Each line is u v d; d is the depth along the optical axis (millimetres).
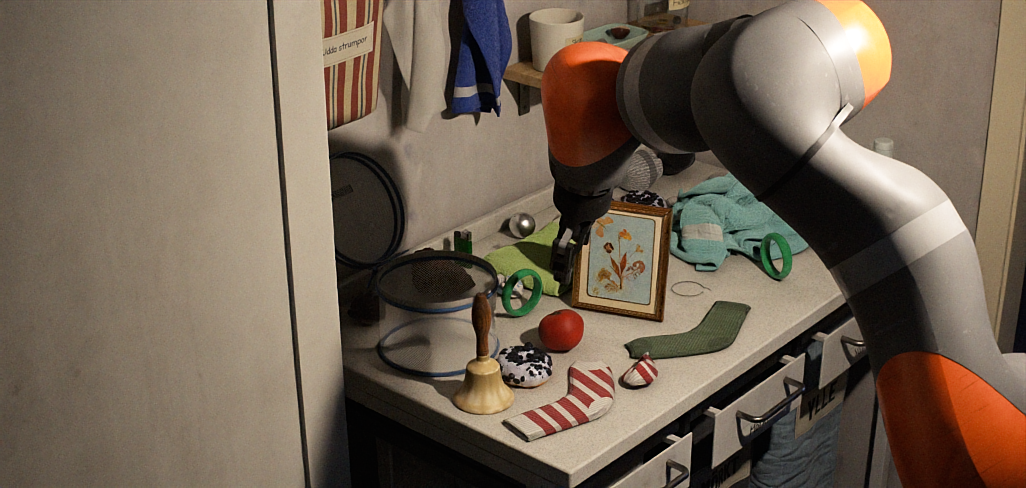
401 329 2238
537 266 2375
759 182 1440
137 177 1246
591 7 2605
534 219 2589
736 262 2431
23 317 1196
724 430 2214
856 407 2767
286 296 1414
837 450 2829
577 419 1998
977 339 1373
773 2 2607
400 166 2358
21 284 1186
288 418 1461
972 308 1386
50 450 1252
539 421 1992
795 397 2266
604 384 2076
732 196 2480
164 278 1297
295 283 1413
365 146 2288
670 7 2599
